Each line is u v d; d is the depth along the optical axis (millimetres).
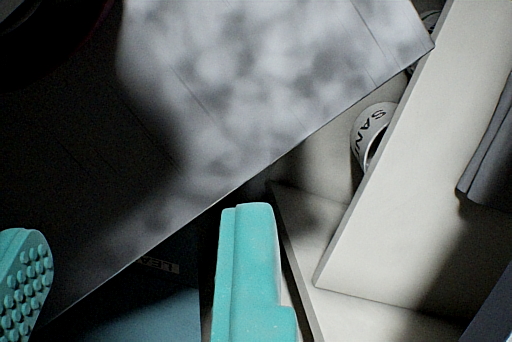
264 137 350
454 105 573
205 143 346
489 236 661
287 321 81
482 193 573
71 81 315
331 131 925
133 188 352
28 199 344
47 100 318
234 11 312
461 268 676
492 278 694
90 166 341
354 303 652
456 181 616
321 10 320
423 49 339
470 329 279
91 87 319
